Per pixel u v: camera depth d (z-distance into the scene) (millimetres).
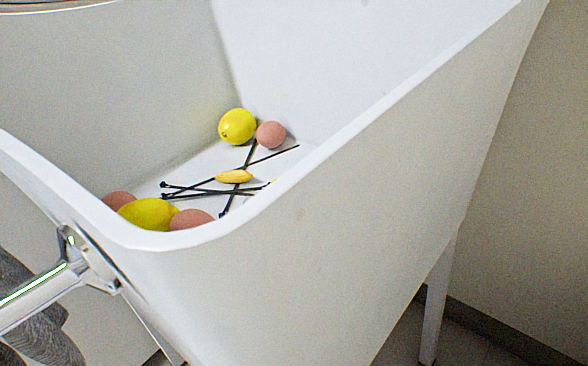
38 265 670
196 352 180
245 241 118
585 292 689
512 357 897
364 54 552
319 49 604
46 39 535
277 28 642
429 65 199
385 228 238
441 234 438
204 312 135
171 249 107
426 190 288
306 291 173
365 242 216
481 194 710
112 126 636
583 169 571
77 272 173
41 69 539
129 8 603
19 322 165
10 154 172
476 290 865
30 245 648
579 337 756
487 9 419
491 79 317
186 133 755
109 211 125
